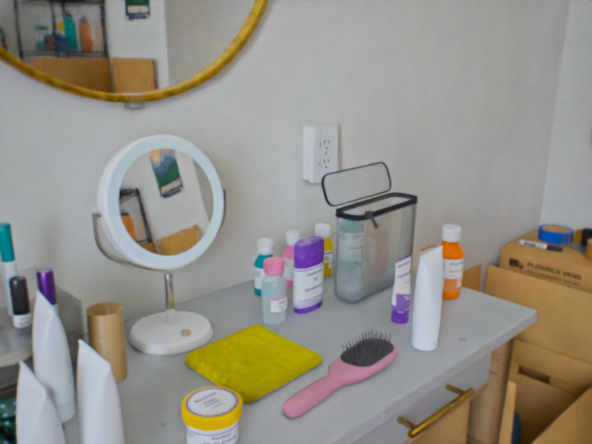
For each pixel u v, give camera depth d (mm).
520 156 1914
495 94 1716
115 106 910
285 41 1120
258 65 1087
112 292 977
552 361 1738
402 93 1407
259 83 1098
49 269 751
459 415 1308
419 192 1549
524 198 2003
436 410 944
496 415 1093
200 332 910
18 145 823
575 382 1701
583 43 1918
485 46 1621
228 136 1074
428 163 1549
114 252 963
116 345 784
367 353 845
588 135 1962
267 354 847
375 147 1379
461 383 987
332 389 777
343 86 1259
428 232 1622
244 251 1162
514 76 1772
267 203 1178
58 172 871
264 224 1184
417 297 881
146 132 957
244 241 1157
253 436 695
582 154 1987
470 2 1524
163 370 834
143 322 937
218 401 674
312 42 1169
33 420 515
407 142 1464
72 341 911
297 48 1145
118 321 780
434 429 1377
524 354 1798
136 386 793
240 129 1090
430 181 1574
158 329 909
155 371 831
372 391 791
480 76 1636
